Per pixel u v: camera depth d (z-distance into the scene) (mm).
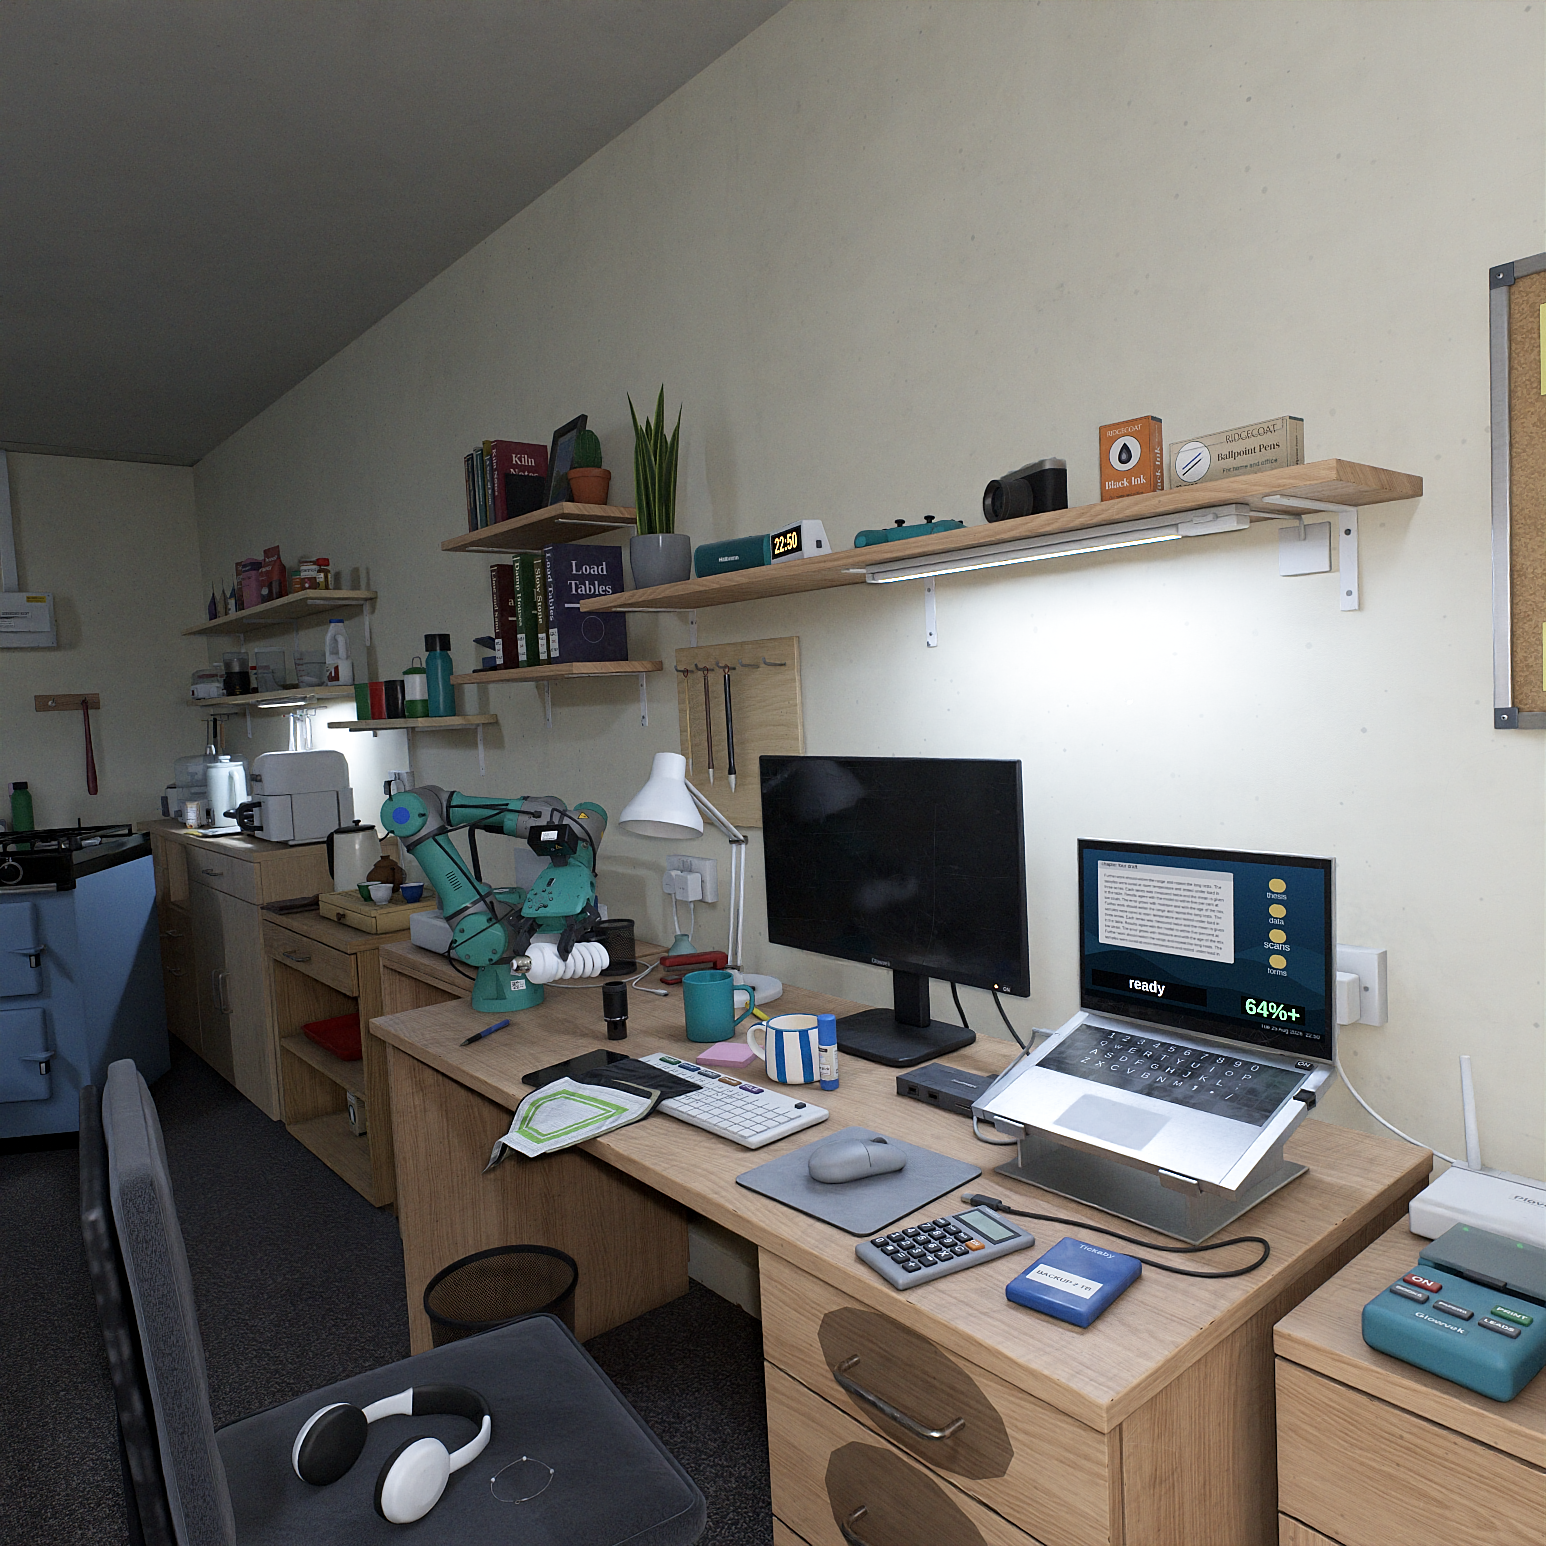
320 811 3477
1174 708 1486
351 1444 1200
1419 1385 863
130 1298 1024
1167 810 1506
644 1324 2293
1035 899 1686
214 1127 3530
